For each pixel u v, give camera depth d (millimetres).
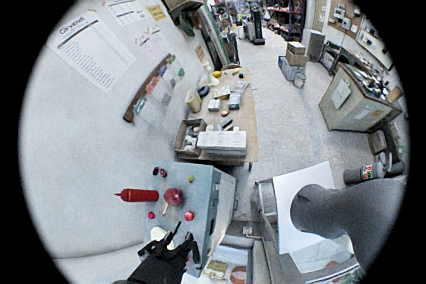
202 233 284
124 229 302
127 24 212
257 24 1799
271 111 1467
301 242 243
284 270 223
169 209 357
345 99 538
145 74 453
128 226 330
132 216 371
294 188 362
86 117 198
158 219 355
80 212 132
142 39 347
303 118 1224
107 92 269
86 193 181
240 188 1233
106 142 295
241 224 955
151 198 352
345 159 738
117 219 286
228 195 702
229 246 641
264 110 1517
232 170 1358
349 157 706
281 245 277
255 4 2766
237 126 700
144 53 401
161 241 150
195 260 105
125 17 175
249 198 1146
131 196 266
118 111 342
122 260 177
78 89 139
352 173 534
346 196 96
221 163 1287
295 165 1073
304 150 1082
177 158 802
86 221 143
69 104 118
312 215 200
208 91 943
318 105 1170
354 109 451
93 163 233
